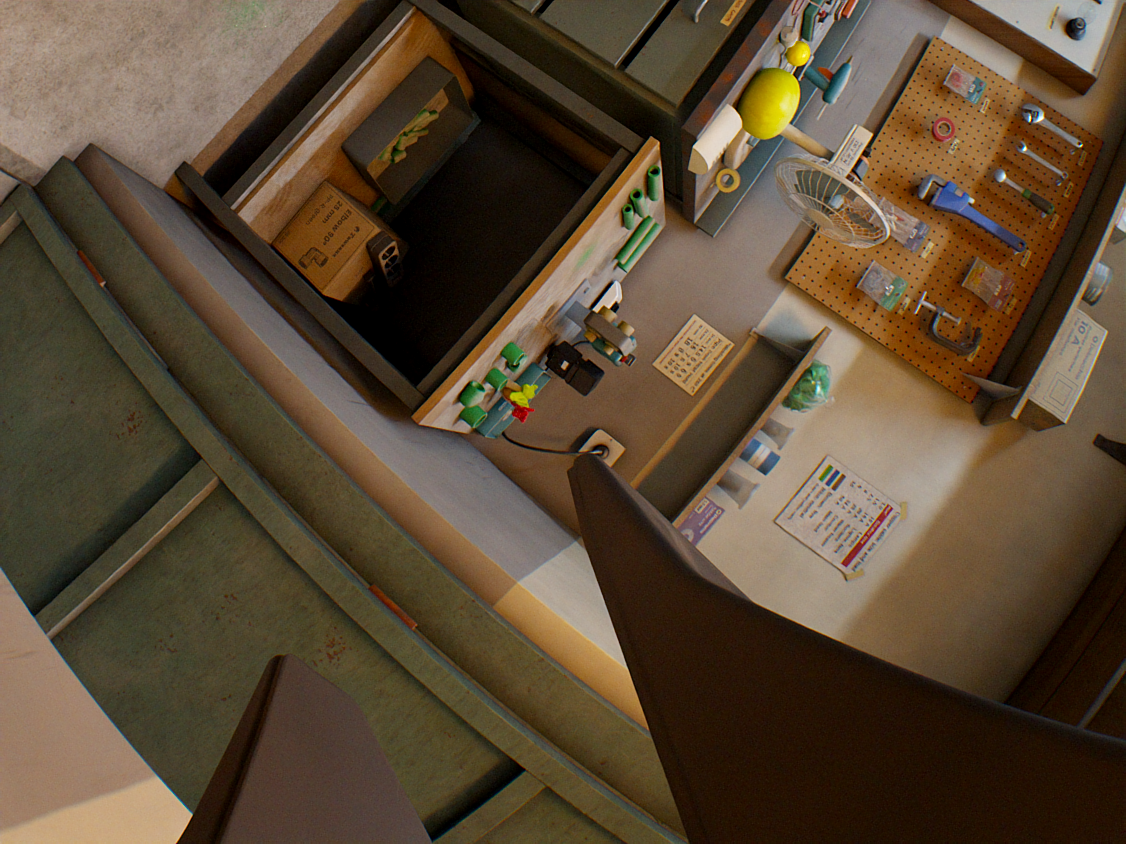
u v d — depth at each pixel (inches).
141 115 67.08
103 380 51.09
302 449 45.93
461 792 31.52
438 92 76.77
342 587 39.20
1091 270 55.86
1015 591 49.45
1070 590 46.91
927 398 63.03
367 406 57.16
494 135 91.47
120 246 56.86
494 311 59.14
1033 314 62.79
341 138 75.81
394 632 37.09
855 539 58.47
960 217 69.73
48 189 61.31
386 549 41.39
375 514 42.69
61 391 51.30
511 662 35.94
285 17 74.23
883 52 81.98
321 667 37.65
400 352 79.38
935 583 53.25
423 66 78.65
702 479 66.56
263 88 76.75
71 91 60.47
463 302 82.83
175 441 47.63
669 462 68.41
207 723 36.50
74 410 50.31
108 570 42.28
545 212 85.28
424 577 39.94
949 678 47.28
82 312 54.32
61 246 56.15
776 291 73.64
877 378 65.86
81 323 53.86
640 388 73.05
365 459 45.91
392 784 2.53
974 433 59.46
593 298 73.25
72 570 43.79
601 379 74.66
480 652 36.70
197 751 35.42
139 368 49.62
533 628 37.79
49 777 8.44
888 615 53.29
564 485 70.17
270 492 44.12
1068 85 72.02
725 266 76.59
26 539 45.56
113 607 41.90
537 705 34.11
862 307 69.08
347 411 51.11
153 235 58.16
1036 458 55.57
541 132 90.01
